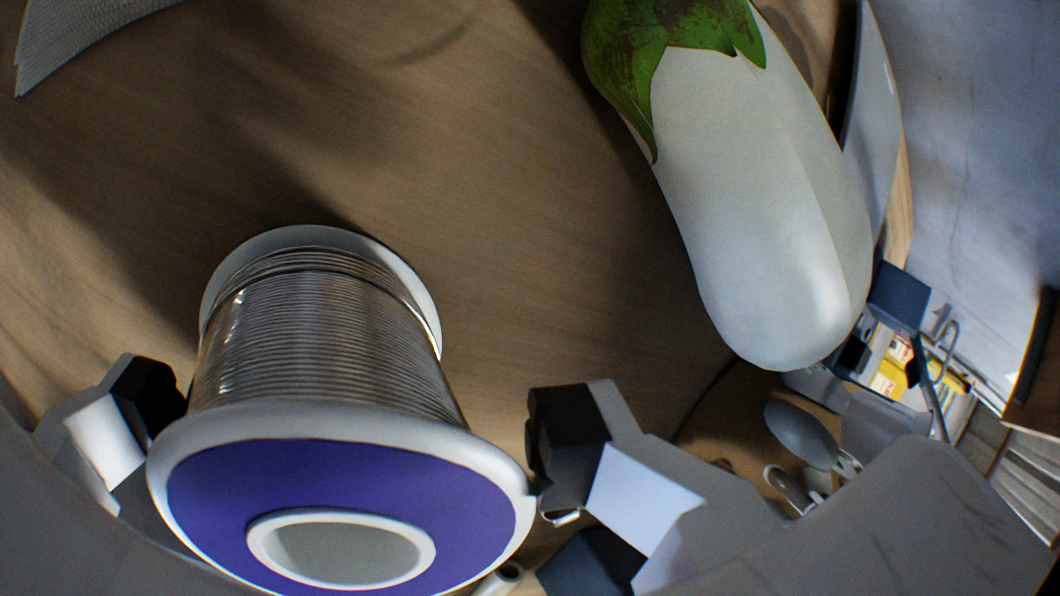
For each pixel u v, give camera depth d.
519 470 0.059
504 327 0.133
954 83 0.131
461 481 0.054
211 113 0.081
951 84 0.137
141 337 0.087
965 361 0.552
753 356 0.120
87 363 0.076
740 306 0.108
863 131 0.173
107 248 0.075
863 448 0.101
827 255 0.086
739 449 0.158
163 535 0.065
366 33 0.091
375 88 0.097
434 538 0.058
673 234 0.149
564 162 0.122
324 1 0.084
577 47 0.112
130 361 0.054
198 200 0.086
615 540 0.205
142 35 0.064
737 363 0.196
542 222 0.126
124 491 0.072
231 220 0.092
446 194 0.112
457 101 0.105
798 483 0.118
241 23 0.077
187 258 0.089
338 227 0.104
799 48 0.150
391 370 0.066
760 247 0.091
